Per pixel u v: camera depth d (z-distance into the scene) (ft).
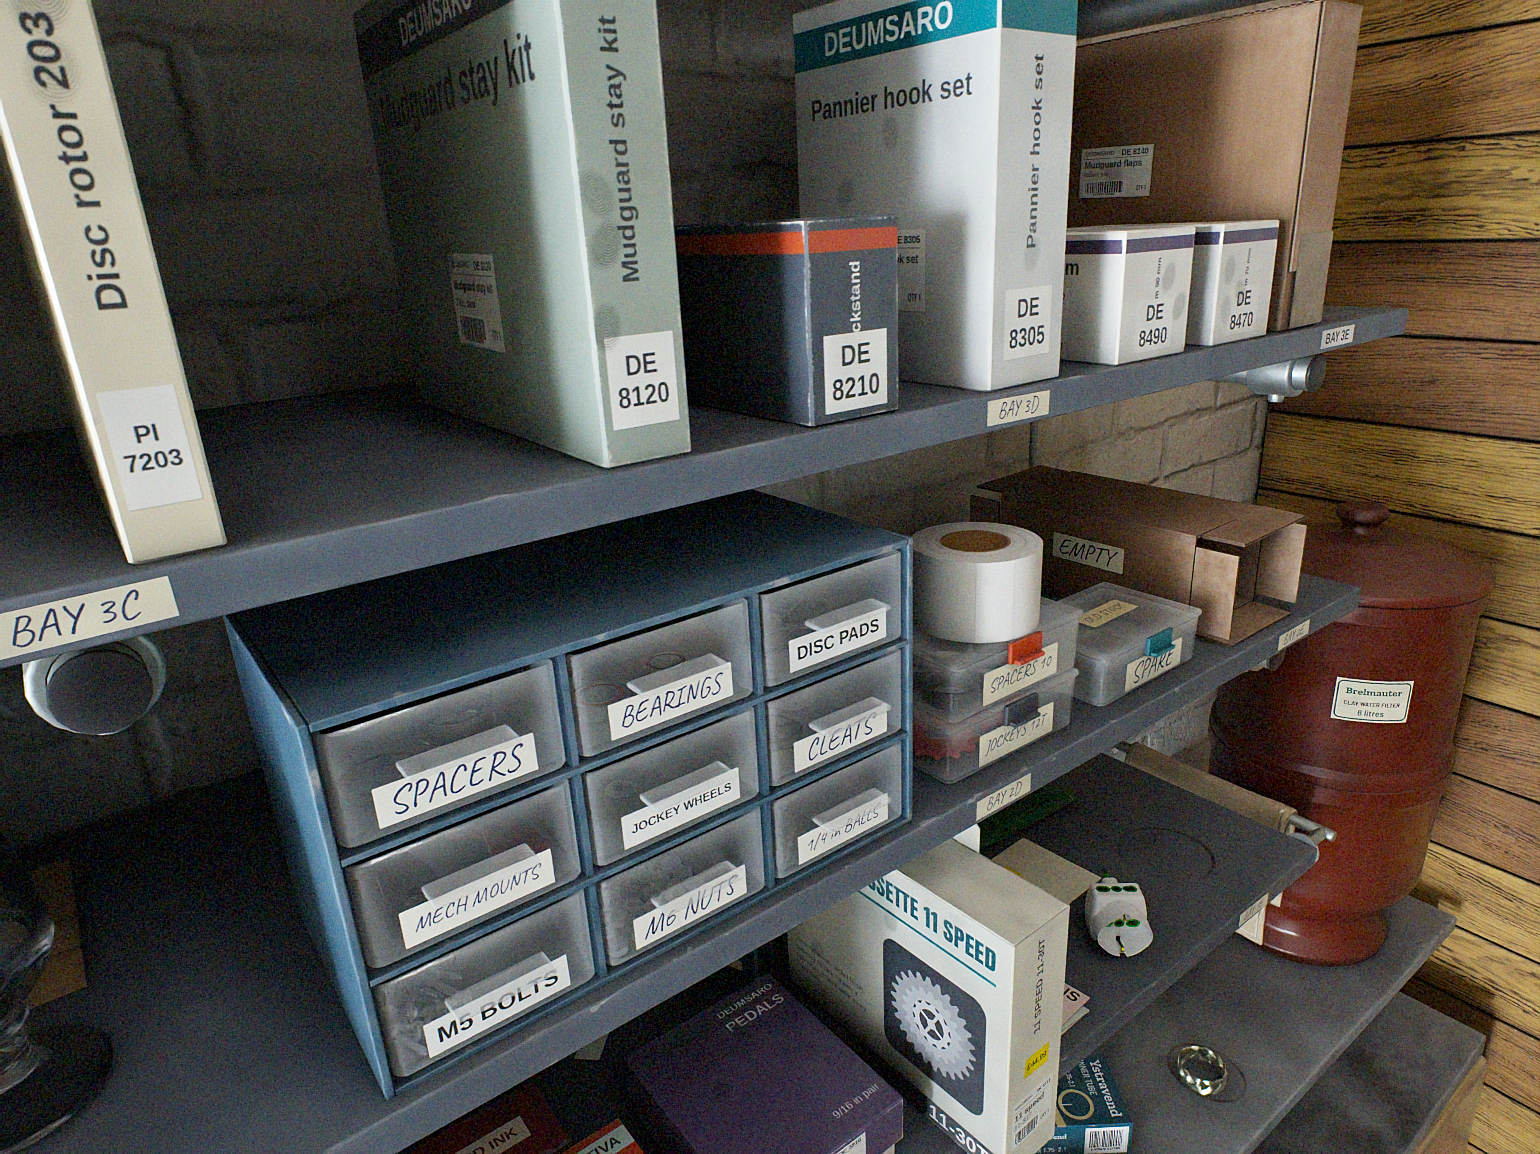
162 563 0.972
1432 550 3.555
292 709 1.151
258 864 1.812
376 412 1.774
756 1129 2.047
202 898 1.725
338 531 1.058
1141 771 3.611
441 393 1.733
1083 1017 2.529
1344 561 3.508
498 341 1.454
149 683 1.037
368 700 1.164
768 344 1.483
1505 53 3.510
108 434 0.929
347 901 1.195
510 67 1.204
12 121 0.833
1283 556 2.659
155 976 1.544
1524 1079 4.315
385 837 1.219
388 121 1.615
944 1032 2.132
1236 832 3.236
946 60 1.564
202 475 0.985
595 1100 2.358
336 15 1.894
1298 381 2.478
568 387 1.291
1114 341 1.862
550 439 1.383
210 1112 1.295
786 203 2.630
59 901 1.714
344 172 1.968
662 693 1.413
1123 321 1.851
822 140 1.826
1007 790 1.967
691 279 1.606
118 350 0.917
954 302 1.674
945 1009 2.108
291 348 1.989
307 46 1.877
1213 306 2.030
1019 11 1.493
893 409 1.539
